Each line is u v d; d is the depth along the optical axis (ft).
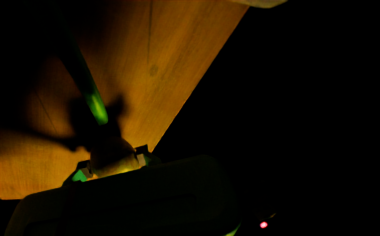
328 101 1.895
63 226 0.343
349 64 3.603
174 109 0.610
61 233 0.328
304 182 2.686
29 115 0.467
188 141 4.987
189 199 0.347
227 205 0.284
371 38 3.364
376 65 3.307
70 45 0.308
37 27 0.330
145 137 0.685
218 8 0.396
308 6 2.876
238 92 2.335
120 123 0.587
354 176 3.482
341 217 3.616
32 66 0.379
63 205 0.436
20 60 0.364
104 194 0.418
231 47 2.555
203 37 0.439
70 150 0.619
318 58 3.344
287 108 1.950
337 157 2.267
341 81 1.712
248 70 2.251
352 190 3.502
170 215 0.335
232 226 0.259
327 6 2.976
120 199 0.392
